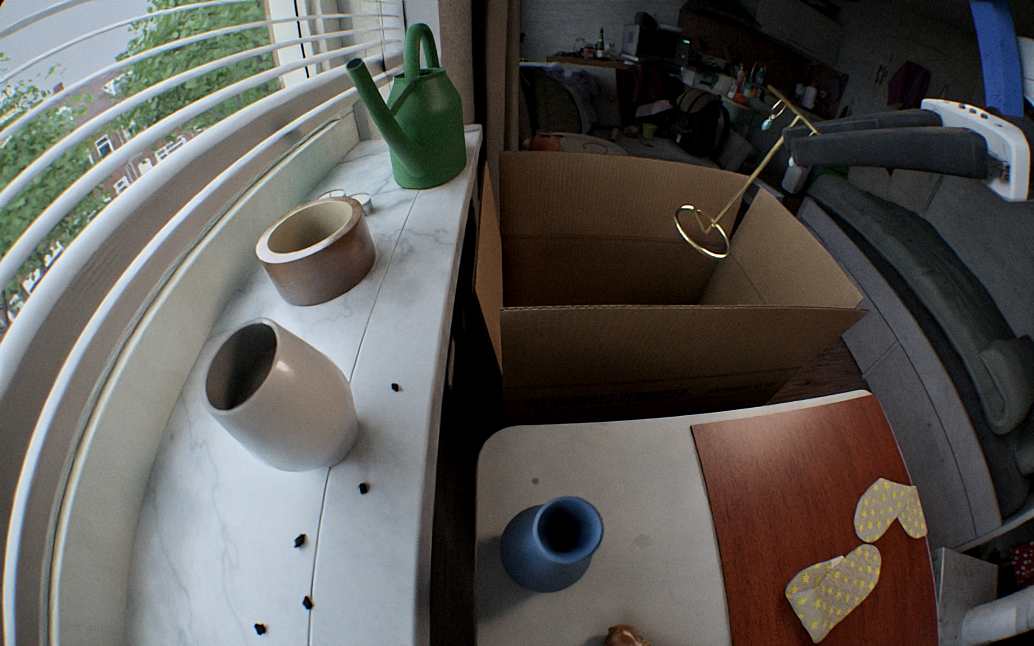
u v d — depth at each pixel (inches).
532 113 66.46
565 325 11.72
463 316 31.42
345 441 6.07
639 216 23.19
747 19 66.33
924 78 33.28
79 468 3.14
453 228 12.49
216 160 5.05
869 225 40.50
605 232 24.04
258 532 5.44
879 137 3.67
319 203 10.56
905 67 38.44
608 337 12.54
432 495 7.24
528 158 20.12
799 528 9.17
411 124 12.19
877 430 11.37
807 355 15.57
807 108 84.29
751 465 11.10
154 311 6.43
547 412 18.42
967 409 21.33
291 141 7.66
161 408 6.50
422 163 13.01
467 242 34.40
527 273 26.81
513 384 15.92
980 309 26.67
